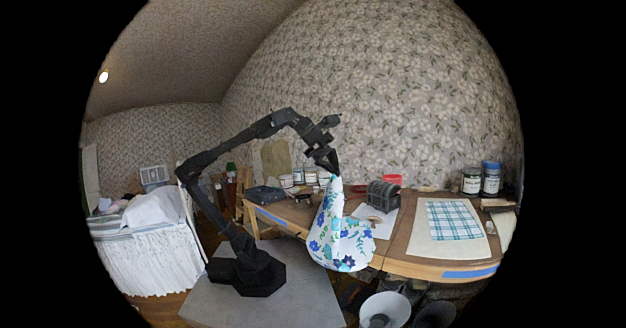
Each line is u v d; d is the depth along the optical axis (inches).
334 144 40.26
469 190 12.74
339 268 11.52
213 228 74.65
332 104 38.43
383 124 29.15
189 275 27.57
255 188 37.85
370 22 23.29
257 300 11.09
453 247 6.82
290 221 20.40
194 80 79.27
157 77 53.97
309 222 19.47
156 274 19.53
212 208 14.23
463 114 15.01
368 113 31.36
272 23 47.79
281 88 54.01
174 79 66.61
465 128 15.26
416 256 8.41
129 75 32.38
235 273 14.54
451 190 16.68
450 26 8.38
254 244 16.23
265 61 60.53
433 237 9.56
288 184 41.59
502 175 7.97
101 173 39.21
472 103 12.65
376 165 32.00
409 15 15.06
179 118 105.16
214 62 67.86
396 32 19.92
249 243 15.70
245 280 12.86
